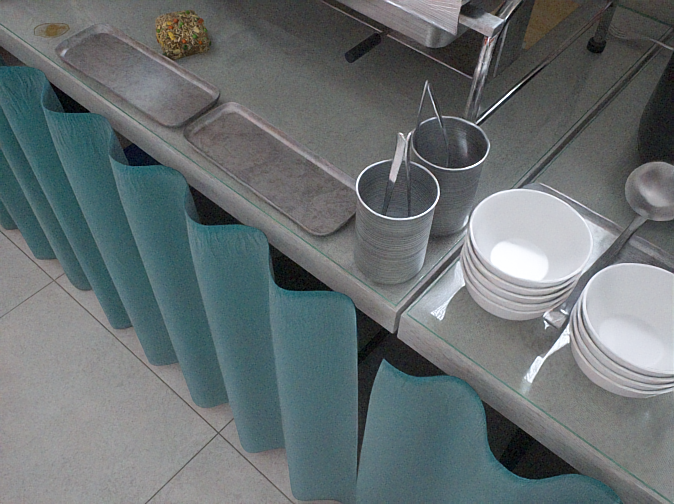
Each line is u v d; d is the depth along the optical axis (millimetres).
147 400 1441
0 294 1602
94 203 1027
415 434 785
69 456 1363
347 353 826
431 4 640
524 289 598
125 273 1178
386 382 698
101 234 1090
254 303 924
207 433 1397
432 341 686
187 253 990
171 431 1399
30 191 1298
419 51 902
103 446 1376
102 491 1321
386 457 846
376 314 735
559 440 636
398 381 680
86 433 1393
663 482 596
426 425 769
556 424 627
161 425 1406
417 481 936
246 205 792
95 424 1405
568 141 895
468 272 641
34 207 1341
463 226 759
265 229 797
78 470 1345
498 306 632
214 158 827
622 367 566
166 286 1037
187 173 854
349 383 885
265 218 778
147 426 1404
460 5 618
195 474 1344
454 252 752
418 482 938
